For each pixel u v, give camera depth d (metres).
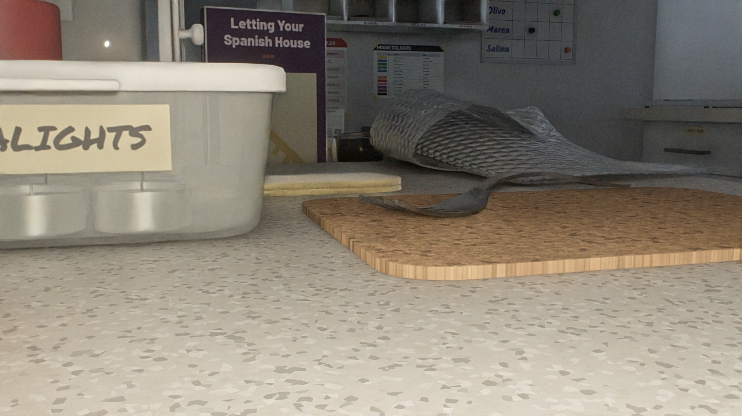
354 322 0.174
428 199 0.371
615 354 0.151
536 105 3.063
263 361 0.147
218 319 0.176
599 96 3.144
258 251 0.259
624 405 0.125
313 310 0.184
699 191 0.407
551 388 0.133
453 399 0.128
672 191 0.407
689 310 0.184
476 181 0.501
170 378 0.138
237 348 0.155
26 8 0.383
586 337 0.162
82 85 0.234
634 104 3.201
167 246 0.268
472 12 2.797
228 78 0.259
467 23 2.687
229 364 0.145
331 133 2.441
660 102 2.202
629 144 3.221
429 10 2.737
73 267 0.232
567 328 0.169
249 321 0.174
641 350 0.153
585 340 0.160
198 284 0.210
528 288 0.206
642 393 0.130
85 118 0.252
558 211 0.329
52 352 0.152
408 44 2.866
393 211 0.329
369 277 0.219
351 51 2.804
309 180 0.437
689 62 2.990
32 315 0.179
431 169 0.597
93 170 0.257
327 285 0.210
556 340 0.160
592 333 0.165
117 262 0.240
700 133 2.114
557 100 3.088
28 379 0.137
